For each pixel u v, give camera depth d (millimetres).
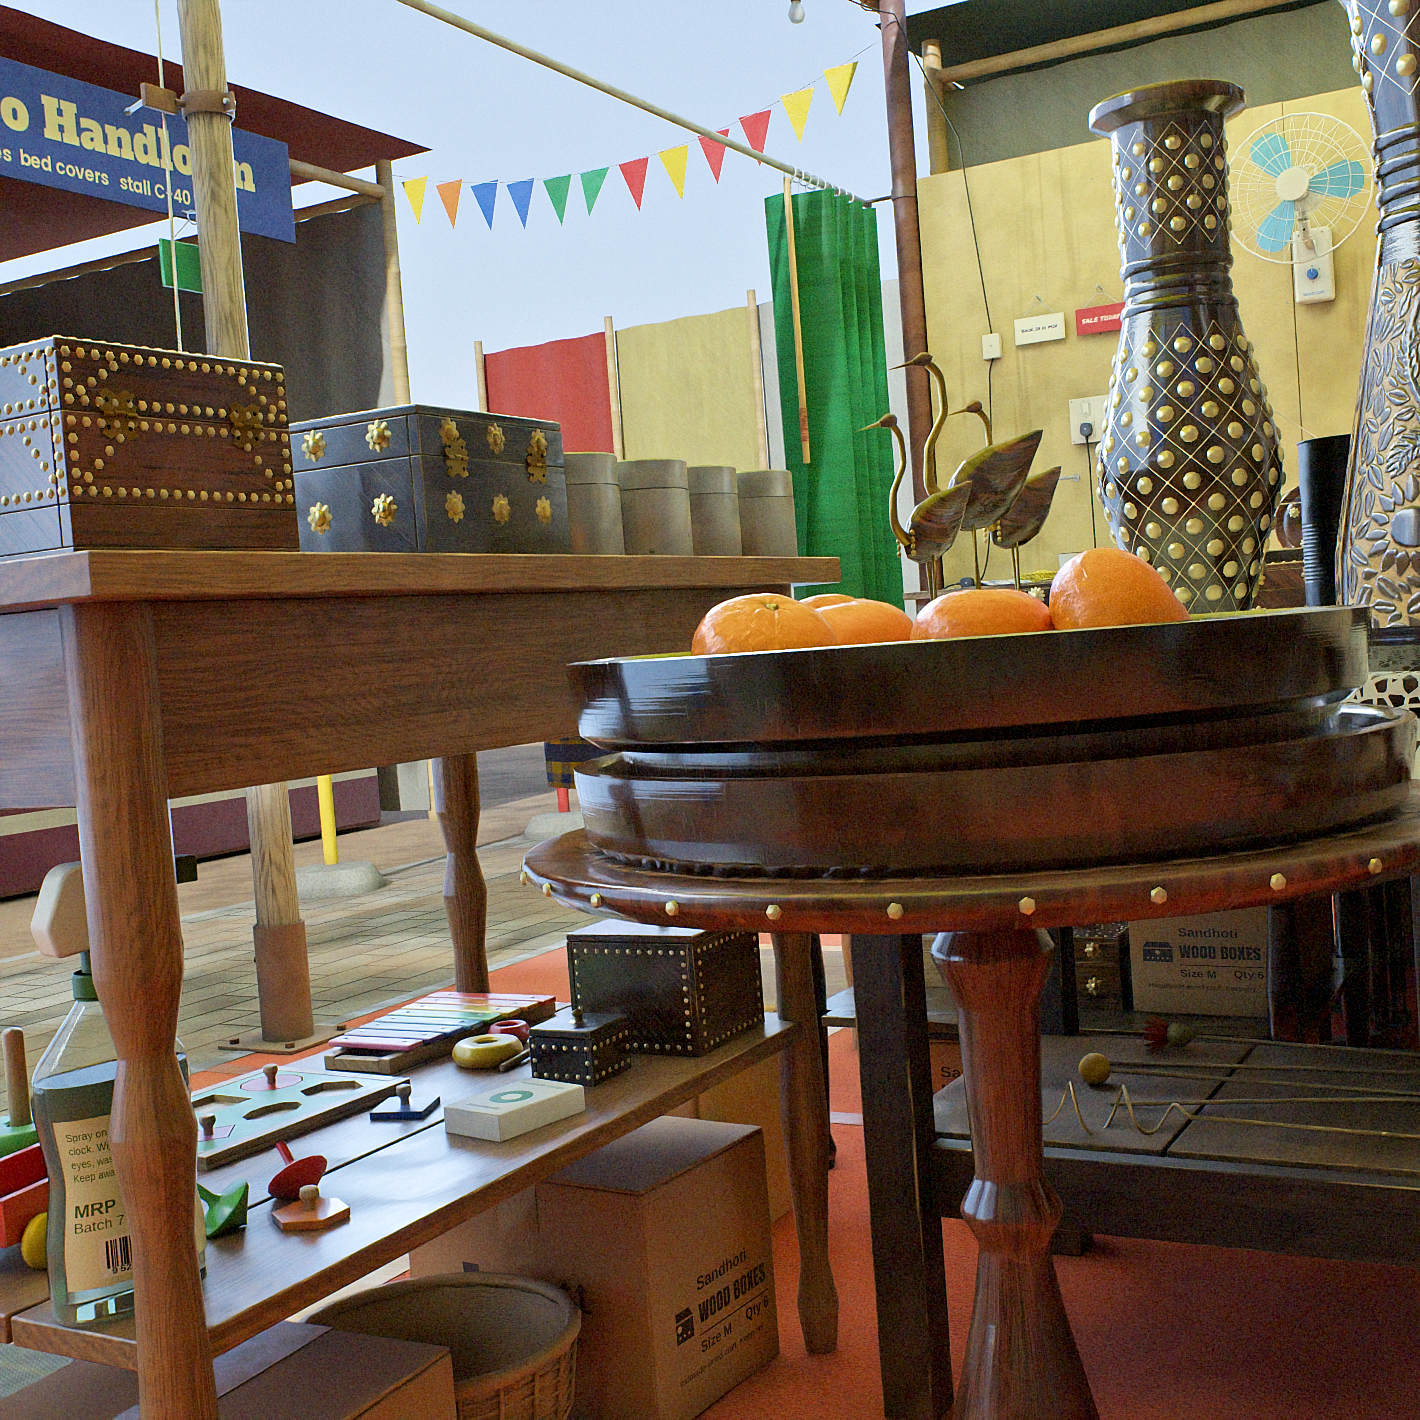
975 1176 892
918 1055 1453
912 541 1534
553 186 6644
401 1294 1491
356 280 7137
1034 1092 877
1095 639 679
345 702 1073
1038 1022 879
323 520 1149
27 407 881
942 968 876
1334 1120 1432
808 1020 1599
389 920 4512
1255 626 703
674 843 749
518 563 1164
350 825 6908
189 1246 935
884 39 5849
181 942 939
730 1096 1907
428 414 1119
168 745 946
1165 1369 1526
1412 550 1250
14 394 887
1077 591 746
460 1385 1272
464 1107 1301
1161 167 1480
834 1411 1493
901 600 5894
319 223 7193
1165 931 2009
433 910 4632
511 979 3579
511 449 1199
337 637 1070
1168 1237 1363
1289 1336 1575
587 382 13890
